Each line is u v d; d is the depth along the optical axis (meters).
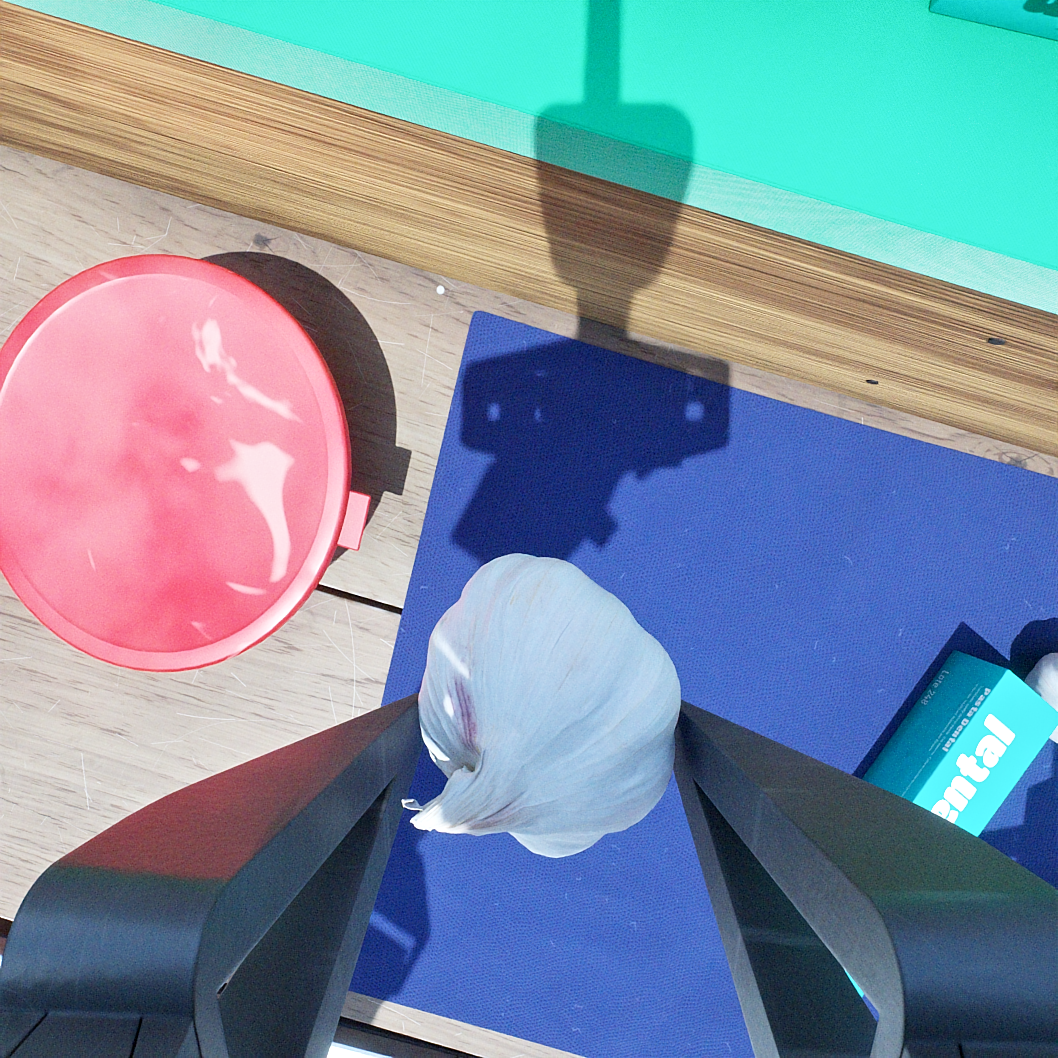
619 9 0.186
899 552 0.381
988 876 0.070
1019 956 0.063
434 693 0.123
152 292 0.305
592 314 0.366
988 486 0.380
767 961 0.098
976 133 0.187
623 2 0.186
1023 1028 0.062
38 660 0.386
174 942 0.065
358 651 0.385
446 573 0.382
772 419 0.380
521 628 0.115
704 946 0.388
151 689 0.386
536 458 0.380
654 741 0.115
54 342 0.306
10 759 0.387
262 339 0.306
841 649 0.383
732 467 0.380
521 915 0.388
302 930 0.103
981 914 0.065
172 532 0.308
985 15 0.183
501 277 0.348
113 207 0.378
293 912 0.105
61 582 0.309
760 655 0.383
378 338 0.380
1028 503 0.380
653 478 0.381
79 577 0.309
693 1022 0.390
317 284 0.379
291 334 0.305
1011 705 0.339
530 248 0.295
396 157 0.244
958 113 0.187
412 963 0.389
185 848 0.075
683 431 0.380
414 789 0.386
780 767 0.100
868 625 0.383
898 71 0.187
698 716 0.125
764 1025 0.094
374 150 0.244
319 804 0.091
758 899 0.106
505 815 0.110
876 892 0.068
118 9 0.197
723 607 0.382
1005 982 0.062
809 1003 0.094
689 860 0.387
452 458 0.381
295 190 0.309
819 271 0.236
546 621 0.116
